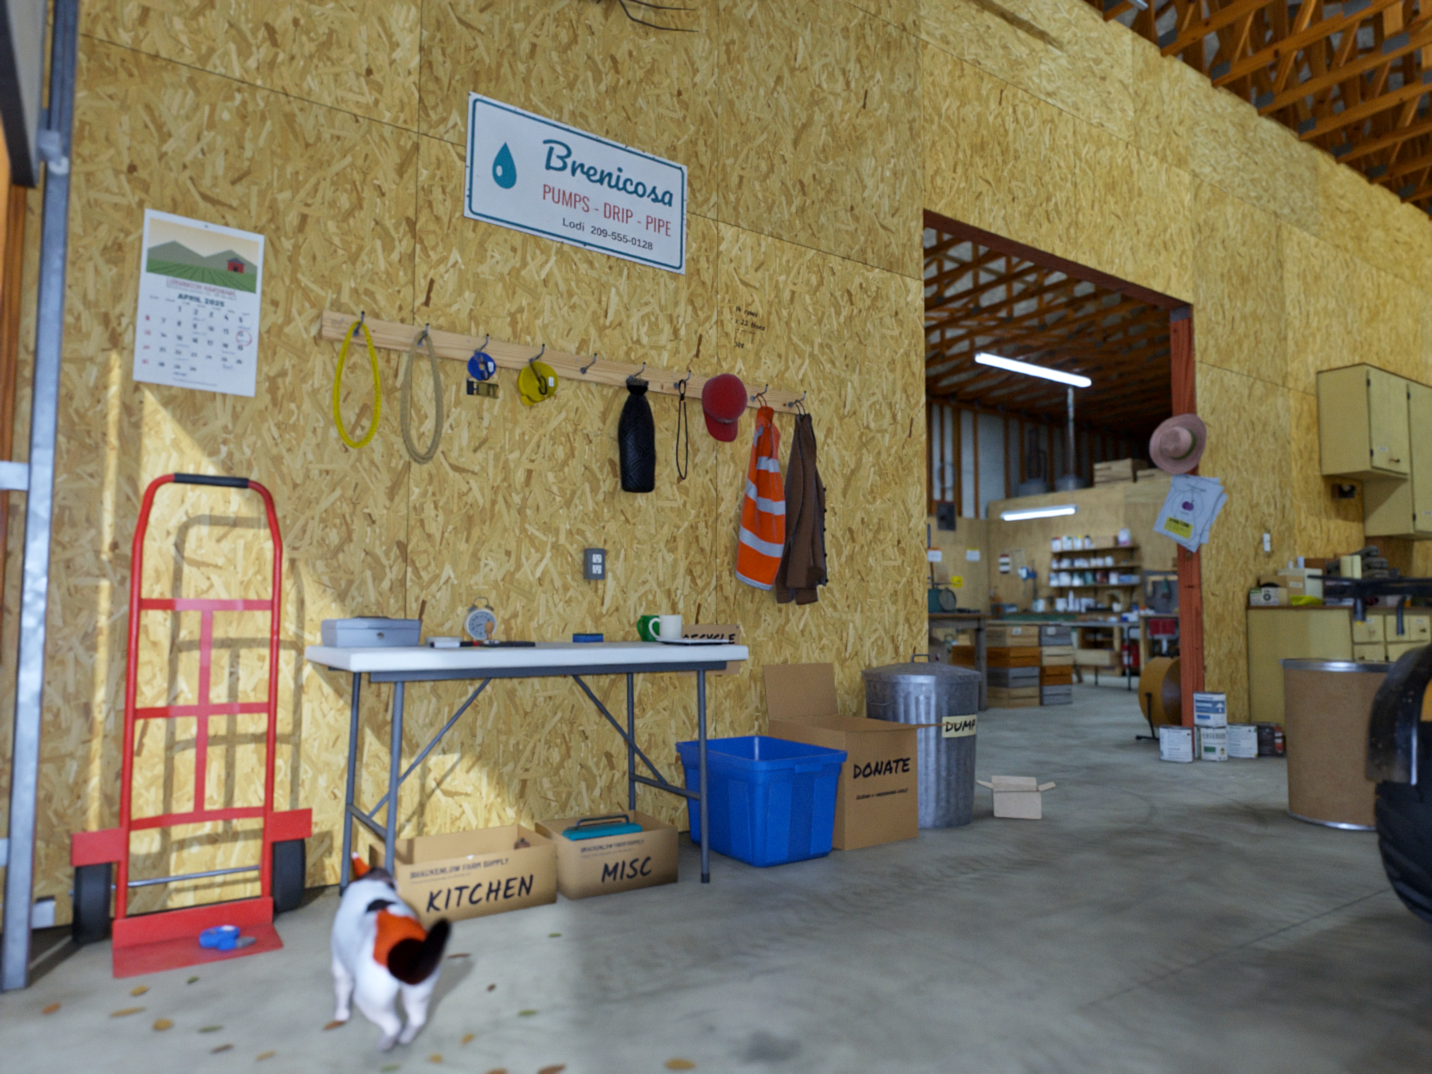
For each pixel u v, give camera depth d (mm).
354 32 2969
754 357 3810
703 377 3638
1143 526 12998
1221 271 6005
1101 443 17367
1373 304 7327
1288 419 6413
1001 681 8280
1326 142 7136
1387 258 7534
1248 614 5929
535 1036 1816
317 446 2837
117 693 2514
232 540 2692
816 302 4018
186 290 2658
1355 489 6650
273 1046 1769
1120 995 2024
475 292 3149
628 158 3517
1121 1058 1736
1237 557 5918
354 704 2751
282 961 2200
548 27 3360
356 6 2977
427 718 2979
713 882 2864
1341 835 3515
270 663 2498
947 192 4541
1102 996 2018
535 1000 1985
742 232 3810
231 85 2757
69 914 2428
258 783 2695
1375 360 7289
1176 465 5788
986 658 8429
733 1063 1710
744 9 3883
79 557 2483
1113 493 13406
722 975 2126
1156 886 2841
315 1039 1799
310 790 2772
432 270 3070
